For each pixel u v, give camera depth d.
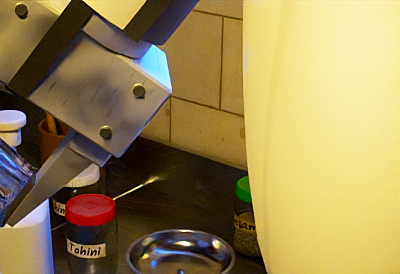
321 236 0.068
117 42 0.380
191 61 1.239
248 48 0.093
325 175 0.065
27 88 0.386
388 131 0.059
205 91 1.239
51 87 0.389
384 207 0.060
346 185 0.063
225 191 1.254
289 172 0.073
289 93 0.071
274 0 0.075
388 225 0.060
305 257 0.072
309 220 0.070
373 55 0.059
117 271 1.103
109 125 0.401
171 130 1.308
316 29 0.065
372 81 0.059
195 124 1.272
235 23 1.165
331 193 0.065
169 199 1.319
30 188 0.438
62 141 0.439
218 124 1.242
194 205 1.301
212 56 1.210
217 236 1.205
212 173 1.260
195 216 1.265
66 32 0.372
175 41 1.247
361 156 0.061
